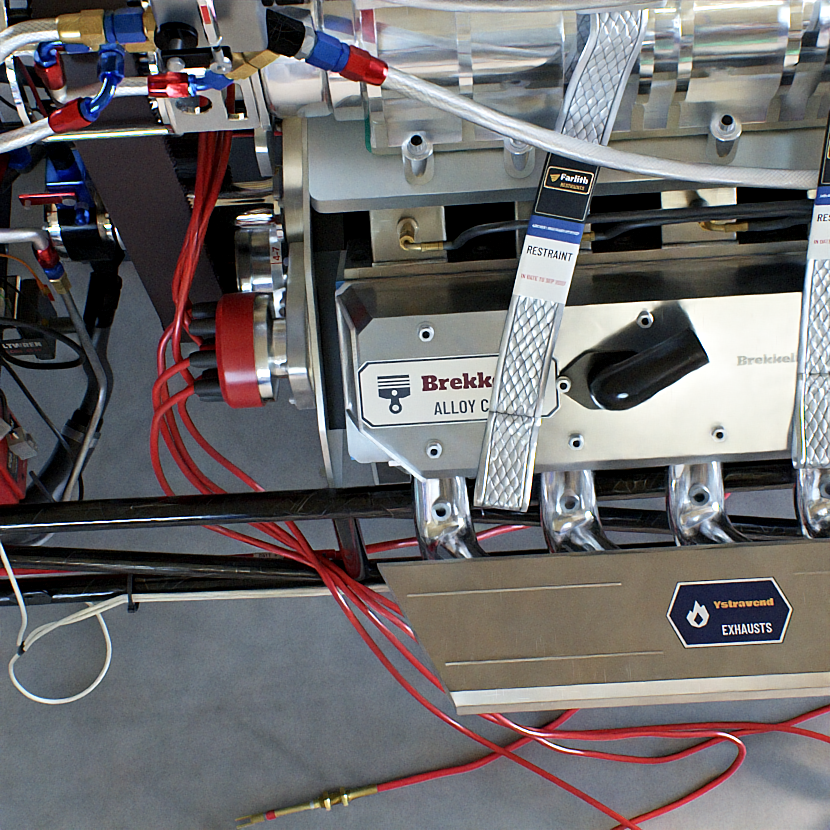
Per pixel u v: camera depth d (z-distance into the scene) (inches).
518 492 59.34
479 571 60.77
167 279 69.72
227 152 64.82
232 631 91.18
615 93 54.06
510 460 59.44
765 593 59.94
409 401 59.10
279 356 64.92
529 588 60.37
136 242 66.37
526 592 60.37
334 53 50.86
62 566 73.92
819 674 58.78
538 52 54.30
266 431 95.84
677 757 87.03
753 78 56.32
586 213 56.51
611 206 68.37
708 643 59.30
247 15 48.55
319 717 89.06
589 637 59.60
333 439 70.60
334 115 56.22
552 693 59.07
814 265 57.01
